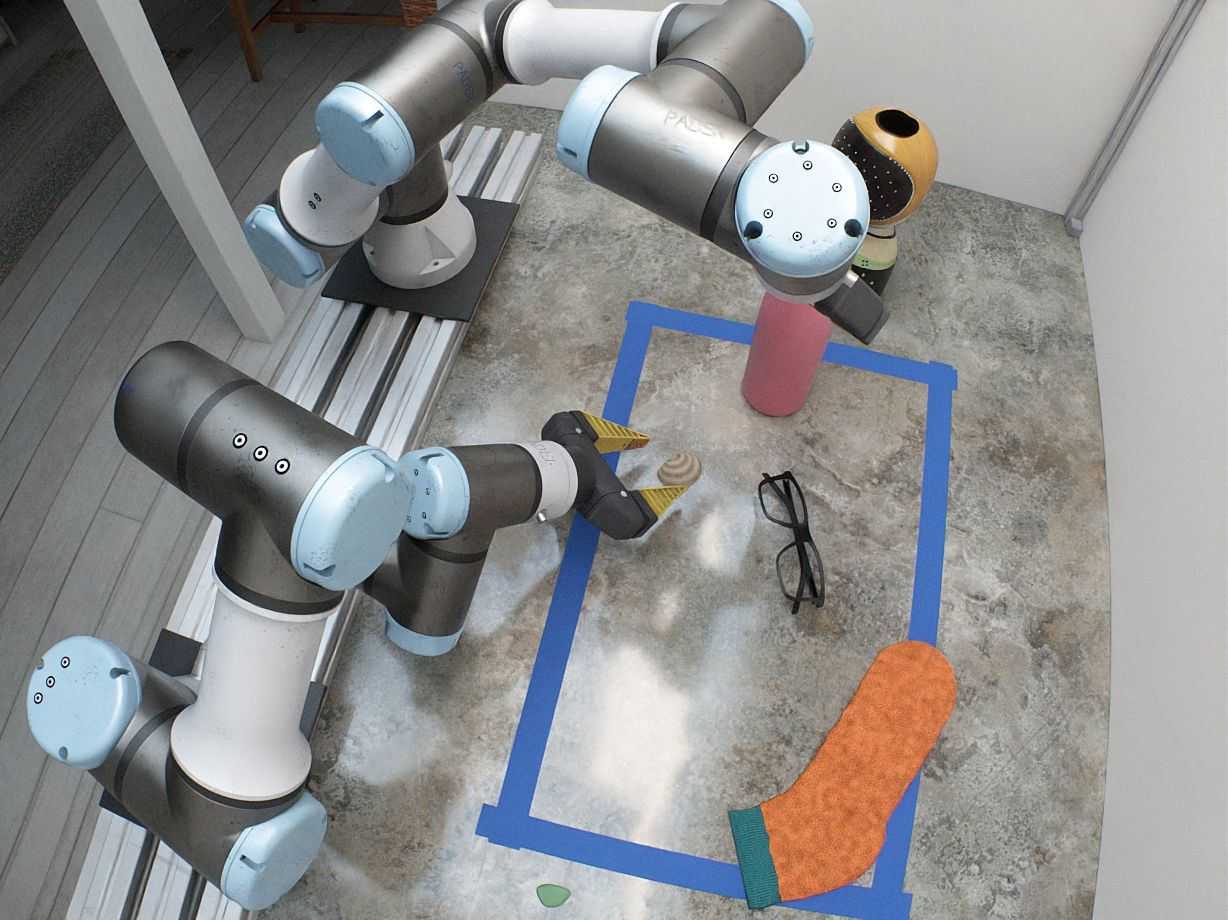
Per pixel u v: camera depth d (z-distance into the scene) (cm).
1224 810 46.8
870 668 70.7
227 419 37.6
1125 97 81.6
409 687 69.8
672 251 94.8
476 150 98.6
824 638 72.5
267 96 248.0
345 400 79.5
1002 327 90.5
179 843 41.6
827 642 72.4
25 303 204.8
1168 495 66.8
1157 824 54.6
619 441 74.7
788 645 72.2
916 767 65.9
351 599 71.9
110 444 181.5
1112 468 79.8
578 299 91.0
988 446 82.6
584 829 64.2
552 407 84.0
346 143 48.4
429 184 76.9
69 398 188.1
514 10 49.3
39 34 284.3
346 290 85.6
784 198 34.9
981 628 72.9
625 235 95.9
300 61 257.8
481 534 55.8
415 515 53.1
